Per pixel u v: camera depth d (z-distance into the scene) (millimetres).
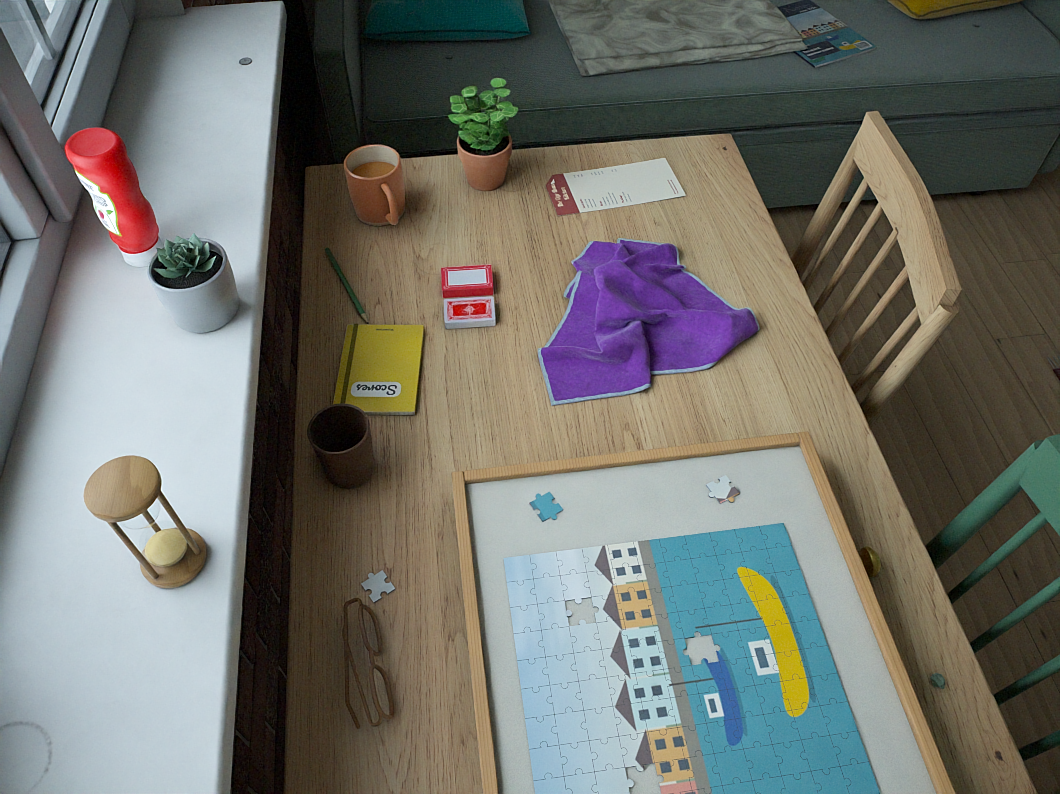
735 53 2086
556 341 1125
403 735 815
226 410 818
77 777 611
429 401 1064
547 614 841
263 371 1579
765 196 2310
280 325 1791
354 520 960
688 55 2073
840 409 1062
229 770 633
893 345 1154
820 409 1062
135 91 1150
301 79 2474
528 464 942
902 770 754
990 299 2216
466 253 1230
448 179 1334
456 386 1080
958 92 2104
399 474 998
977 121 2199
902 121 2177
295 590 907
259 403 1529
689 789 742
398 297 1175
